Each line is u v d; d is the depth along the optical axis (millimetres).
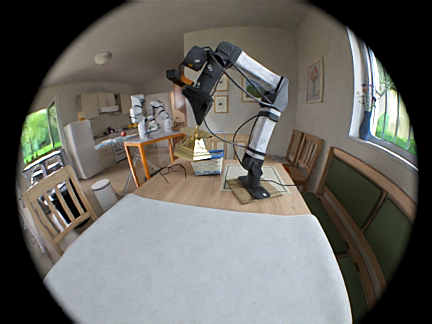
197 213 449
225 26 1269
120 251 293
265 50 1391
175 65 2846
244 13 910
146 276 244
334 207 862
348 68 499
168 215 438
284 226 379
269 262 279
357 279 329
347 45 373
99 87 2538
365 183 492
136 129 3941
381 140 448
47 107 1143
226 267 276
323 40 626
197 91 341
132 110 1298
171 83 3759
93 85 2314
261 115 450
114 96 2991
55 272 150
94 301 151
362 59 356
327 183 909
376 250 320
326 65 765
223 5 766
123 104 3376
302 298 186
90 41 723
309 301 175
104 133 3039
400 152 293
